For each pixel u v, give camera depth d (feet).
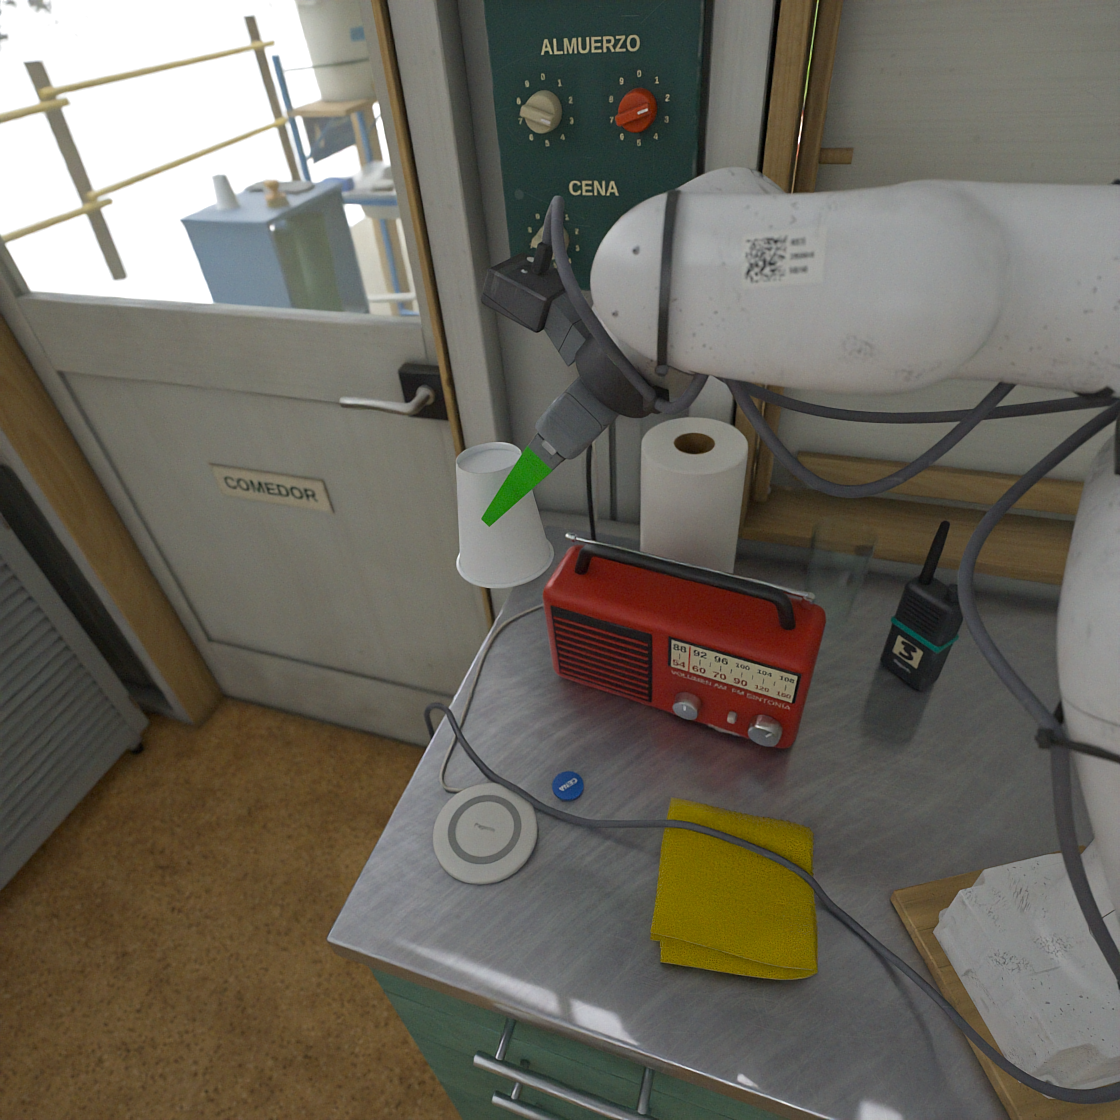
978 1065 1.730
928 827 2.183
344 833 5.506
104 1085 4.365
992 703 2.502
